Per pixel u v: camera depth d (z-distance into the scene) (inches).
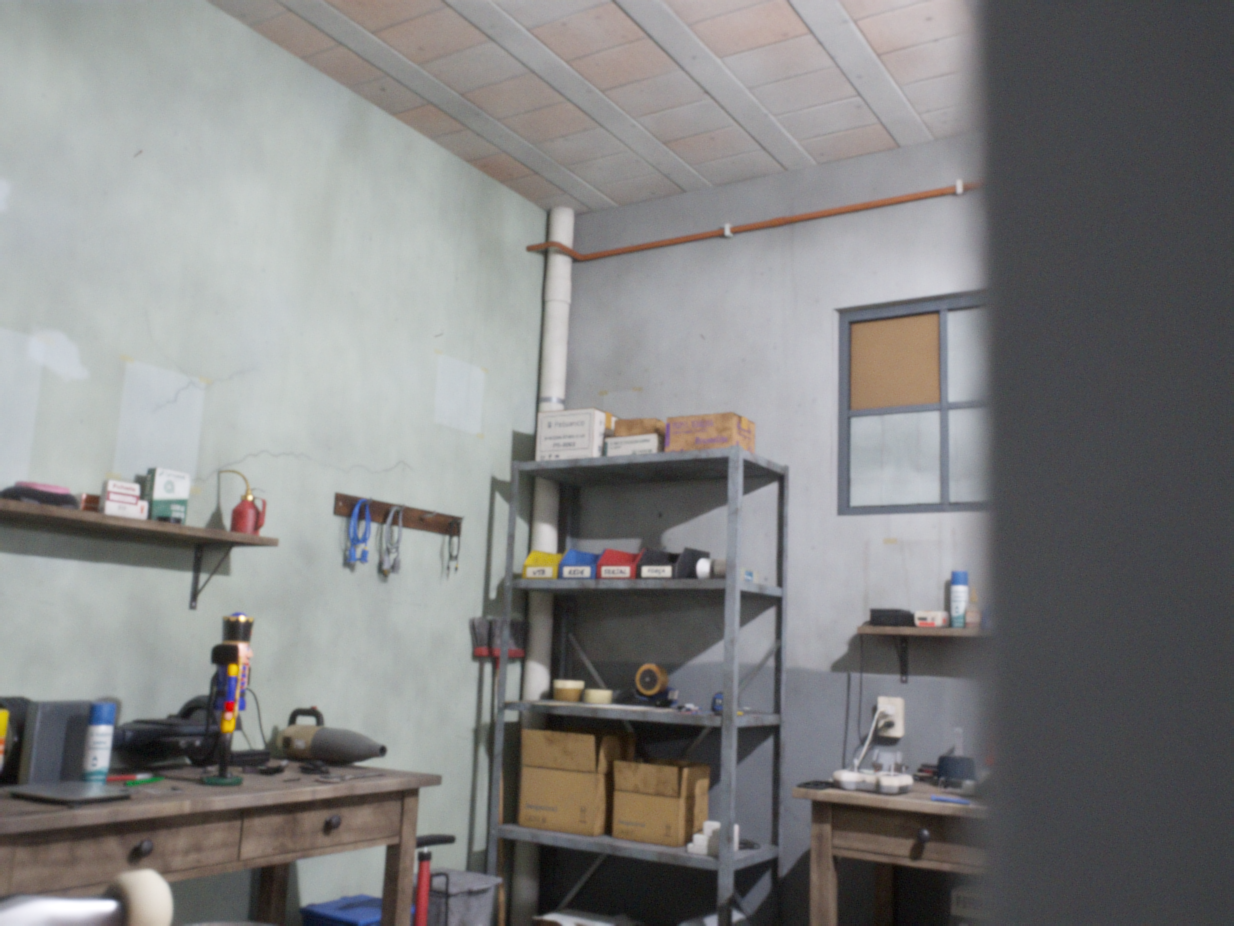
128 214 112.64
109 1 112.16
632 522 162.17
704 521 155.88
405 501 145.09
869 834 112.47
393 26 125.83
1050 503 2.78
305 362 131.73
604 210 174.84
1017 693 2.75
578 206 174.08
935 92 135.13
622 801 141.85
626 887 152.56
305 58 133.53
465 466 155.94
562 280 172.18
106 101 111.24
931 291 143.98
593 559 157.65
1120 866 2.56
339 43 129.87
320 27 126.68
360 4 121.79
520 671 164.10
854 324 151.83
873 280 148.55
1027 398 2.86
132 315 112.38
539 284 173.90
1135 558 2.66
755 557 150.77
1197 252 2.70
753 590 138.60
